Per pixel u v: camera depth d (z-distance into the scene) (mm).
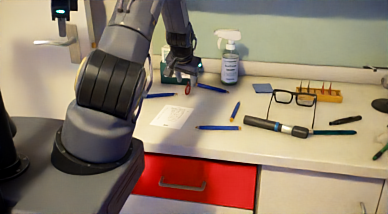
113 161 762
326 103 1296
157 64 1562
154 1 762
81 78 672
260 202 1120
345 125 1165
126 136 744
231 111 1241
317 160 1002
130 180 795
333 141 1084
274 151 1037
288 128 1101
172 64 1157
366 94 1361
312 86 1421
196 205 1171
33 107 1564
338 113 1233
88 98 682
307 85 1429
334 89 1340
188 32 1082
